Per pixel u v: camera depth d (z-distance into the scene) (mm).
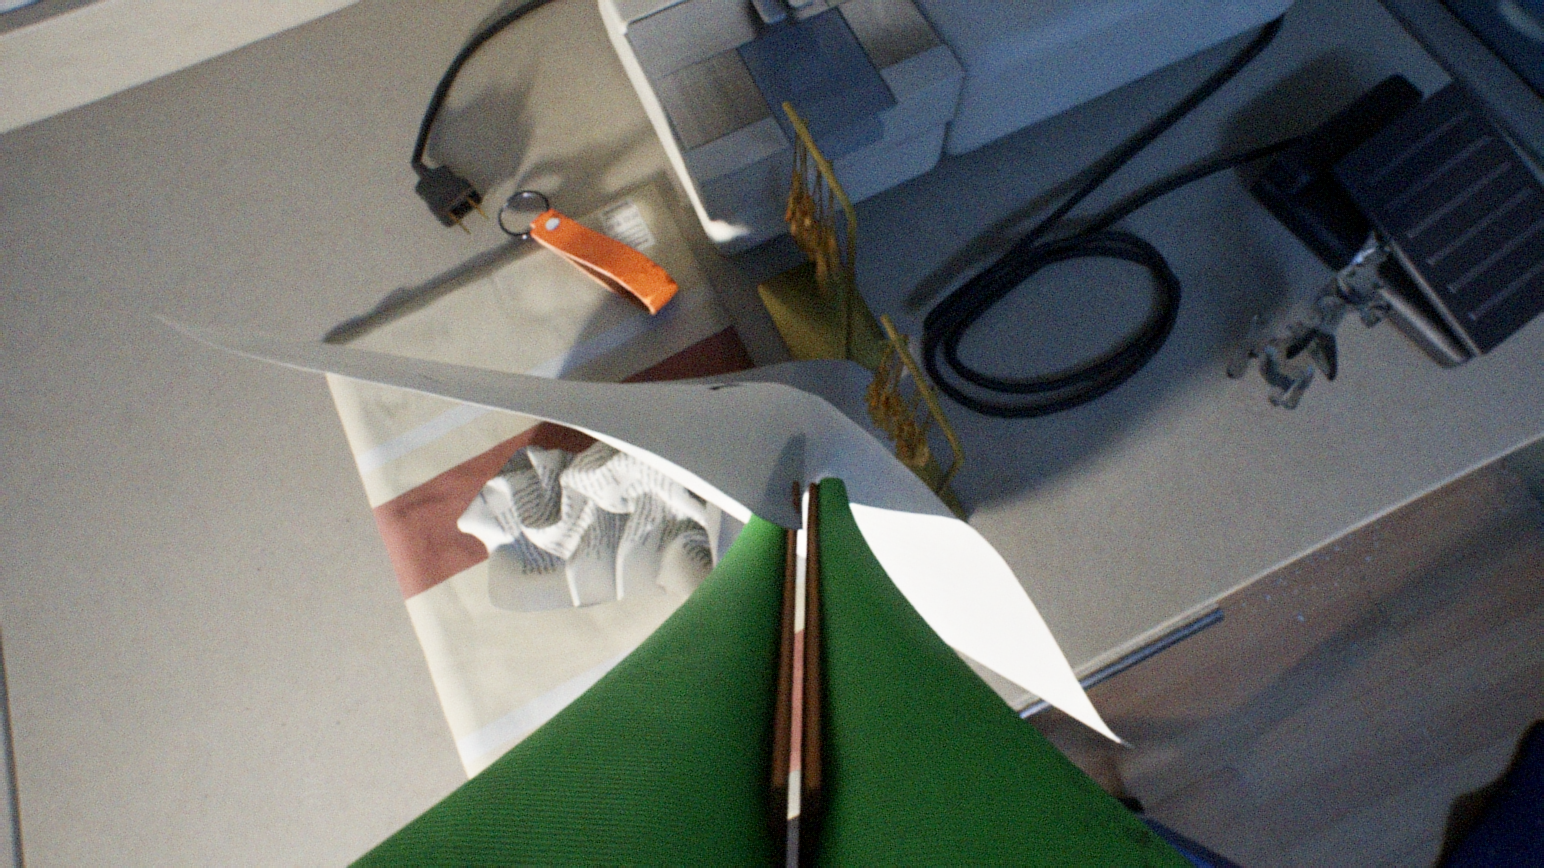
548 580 353
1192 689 1176
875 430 366
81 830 341
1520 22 424
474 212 427
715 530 314
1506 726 1138
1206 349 379
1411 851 1096
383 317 407
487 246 420
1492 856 1053
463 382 246
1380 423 363
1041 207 408
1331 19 435
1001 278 386
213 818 339
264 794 341
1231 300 386
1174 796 1133
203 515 382
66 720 356
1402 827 1106
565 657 349
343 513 378
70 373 411
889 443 367
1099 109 425
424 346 401
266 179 442
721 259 409
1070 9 347
